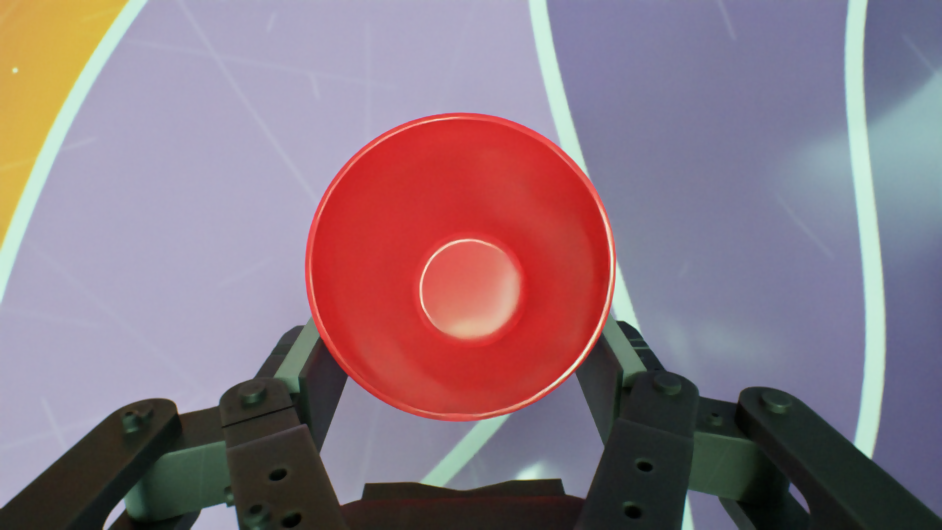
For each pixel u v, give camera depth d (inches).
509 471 7.93
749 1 8.86
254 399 3.73
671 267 8.29
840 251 8.28
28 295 8.41
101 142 8.73
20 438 8.12
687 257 8.31
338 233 5.22
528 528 2.74
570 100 8.68
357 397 8.11
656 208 8.42
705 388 8.04
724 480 3.78
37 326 8.35
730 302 8.20
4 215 8.60
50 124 8.79
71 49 8.96
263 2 9.01
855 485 2.97
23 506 2.83
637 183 8.48
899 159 8.45
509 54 8.81
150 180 8.63
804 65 8.69
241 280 8.38
